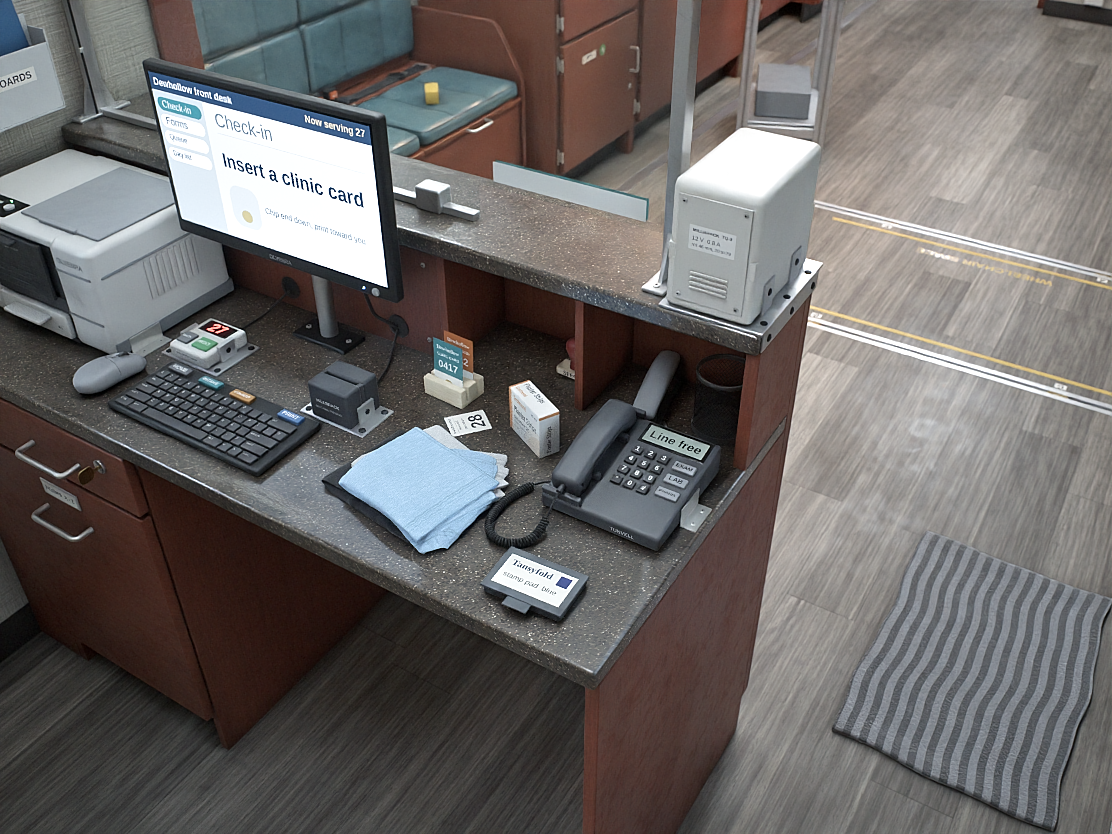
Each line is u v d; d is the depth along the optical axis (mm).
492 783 1873
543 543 1307
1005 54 5053
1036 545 2351
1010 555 2326
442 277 1535
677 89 1237
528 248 1460
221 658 1824
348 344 1654
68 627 1988
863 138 4214
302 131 1366
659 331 1569
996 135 4243
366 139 1312
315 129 1351
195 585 1707
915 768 1882
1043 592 2226
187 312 1719
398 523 1294
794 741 1941
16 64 1641
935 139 4208
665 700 1440
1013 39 5240
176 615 1693
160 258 1637
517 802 1843
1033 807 1816
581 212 1549
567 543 1307
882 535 2380
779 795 1851
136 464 1471
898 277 3317
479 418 1512
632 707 1310
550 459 1438
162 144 1539
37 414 1563
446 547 1295
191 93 1444
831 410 2758
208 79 1412
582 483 1323
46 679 2058
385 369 1602
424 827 1804
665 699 1438
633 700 1304
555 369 1611
